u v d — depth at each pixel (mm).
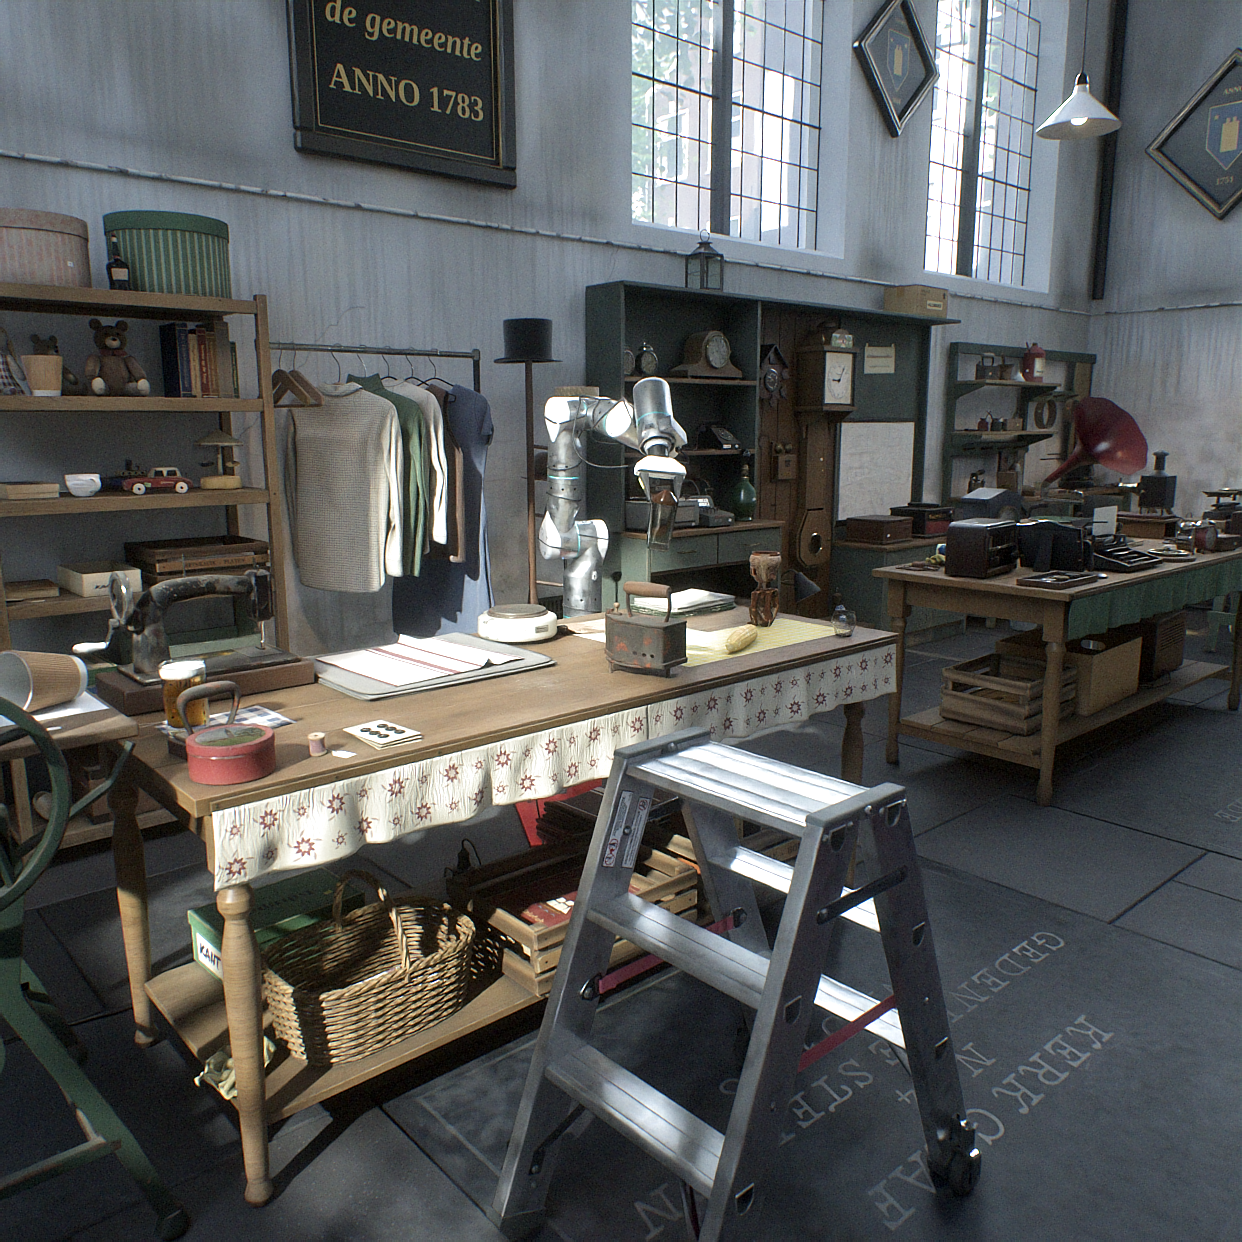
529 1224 1652
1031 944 2587
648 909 1644
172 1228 1653
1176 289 7293
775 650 2466
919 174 6085
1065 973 2451
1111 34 7365
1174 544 4557
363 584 3714
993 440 7071
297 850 1615
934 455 6612
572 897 2321
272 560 3359
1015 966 2483
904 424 6266
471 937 2016
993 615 3567
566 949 1653
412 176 3945
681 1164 1415
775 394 5248
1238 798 3585
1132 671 4187
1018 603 3492
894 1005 1636
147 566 3369
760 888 2520
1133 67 7320
